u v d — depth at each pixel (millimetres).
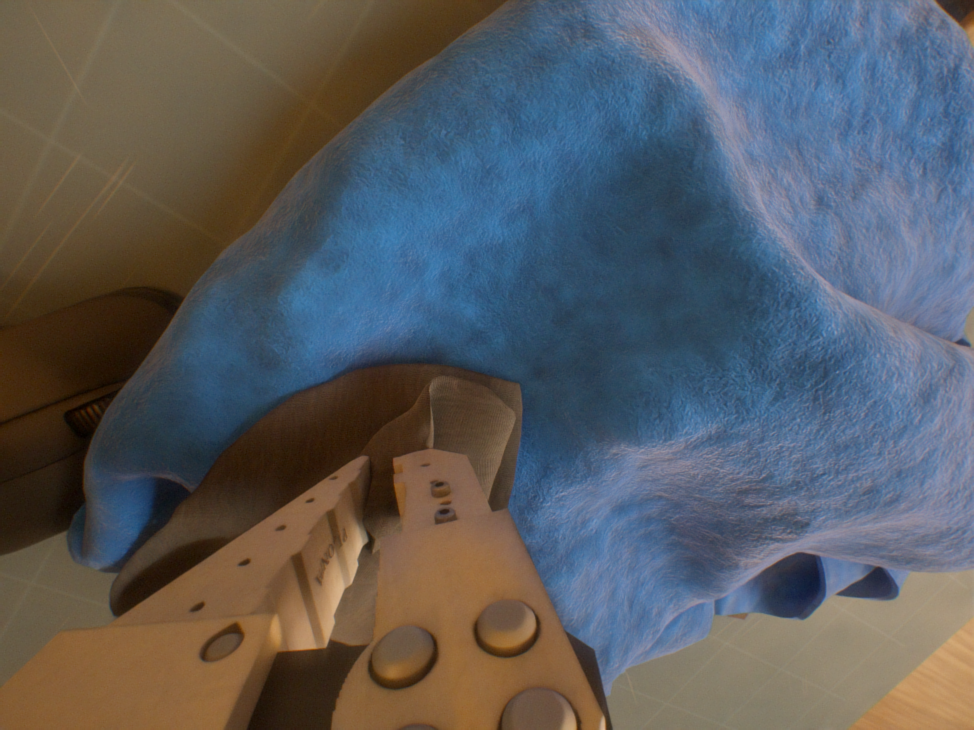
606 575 168
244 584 72
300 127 140
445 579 53
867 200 149
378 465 113
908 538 147
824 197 146
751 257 109
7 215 135
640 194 119
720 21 131
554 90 111
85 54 126
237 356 118
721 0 128
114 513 116
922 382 116
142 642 54
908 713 321
